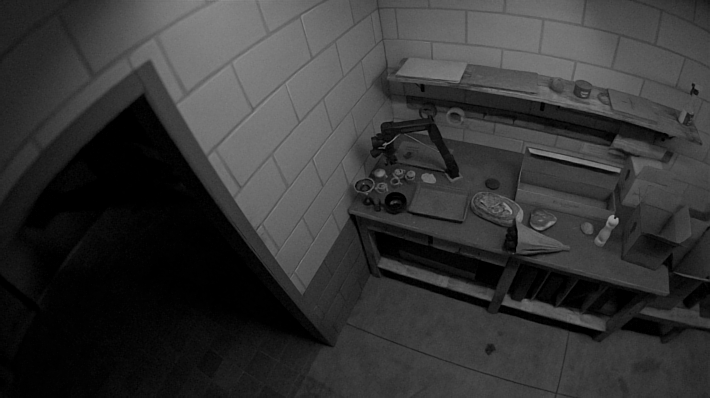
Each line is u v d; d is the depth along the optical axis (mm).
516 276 2136
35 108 453
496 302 2050
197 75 834
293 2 1088
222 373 2209
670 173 1251
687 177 1414
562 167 1609
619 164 1659
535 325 2077
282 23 1075
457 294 2364
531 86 1452
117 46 593
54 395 2052
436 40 1681
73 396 2070
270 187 1268
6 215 423
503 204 1612
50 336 2556
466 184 1883
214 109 926
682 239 1072
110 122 3492
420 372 2032
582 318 1825
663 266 1271
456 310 2282
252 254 1279
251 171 1148
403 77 1689
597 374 1725
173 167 971
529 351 1967
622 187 1583
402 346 2177
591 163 1487
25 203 467
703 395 1232
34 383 2120
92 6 493
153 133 848
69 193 4463
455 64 1688
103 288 2931
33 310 2739
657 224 1314
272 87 1131
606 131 1559
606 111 1269
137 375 2234
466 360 2026
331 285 1991
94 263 3207
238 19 899
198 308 2628
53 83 477
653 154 1438
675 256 1472
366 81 1770
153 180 3777
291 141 1317
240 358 2279
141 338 2479
